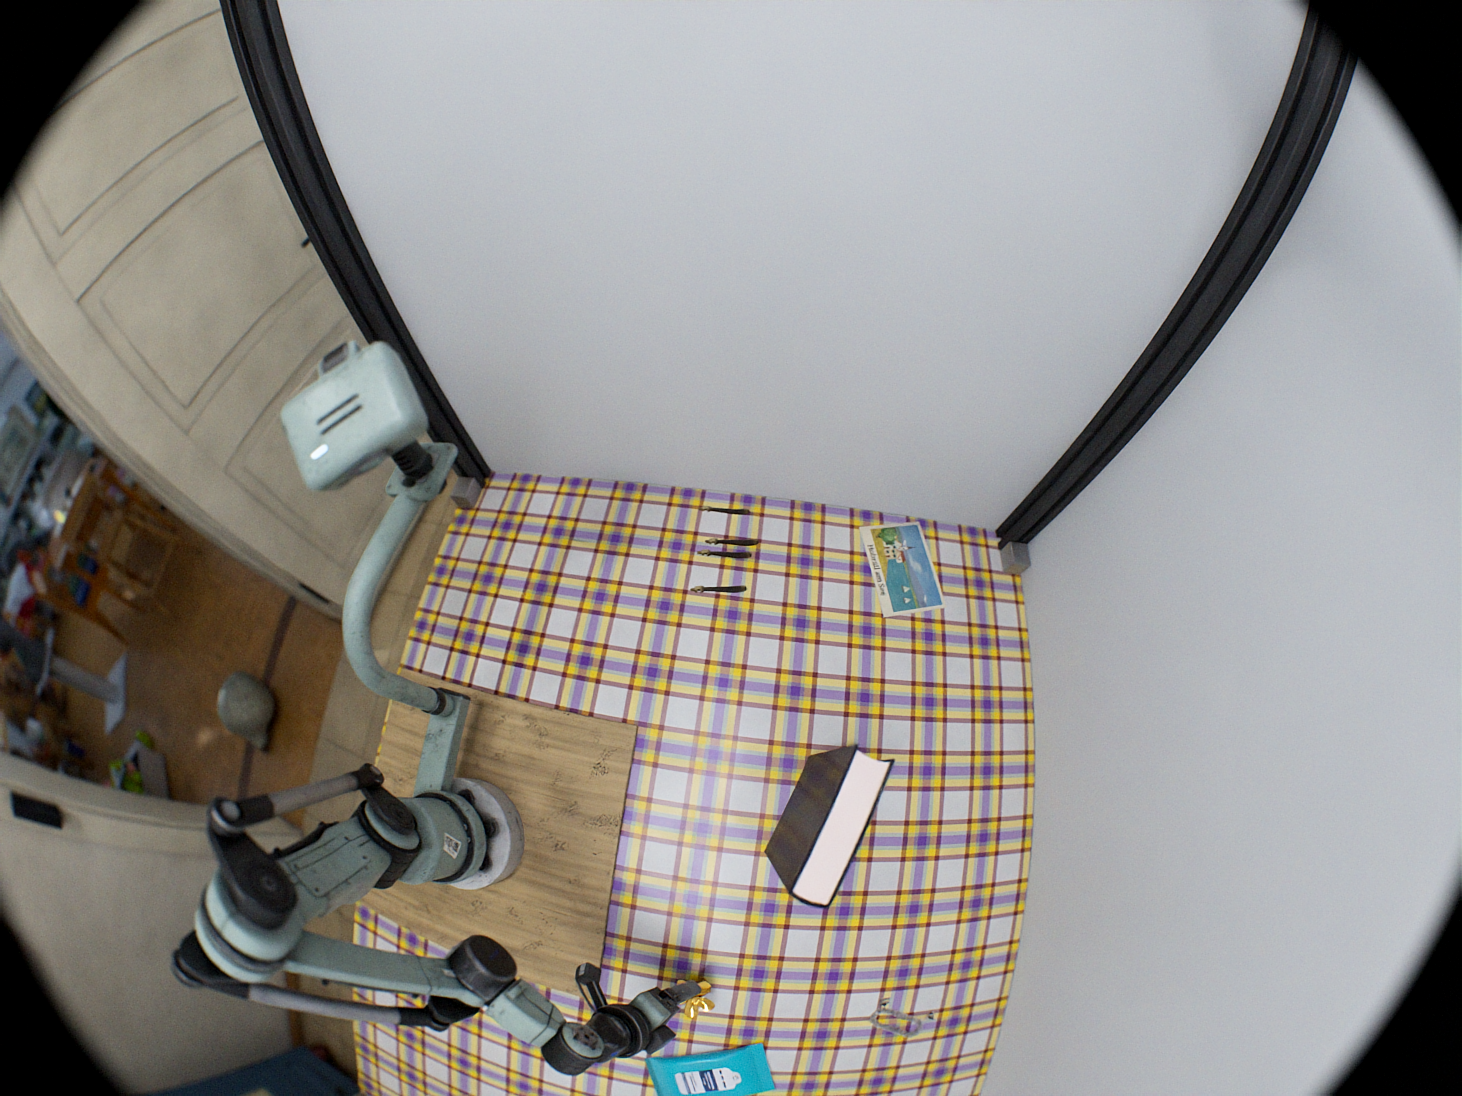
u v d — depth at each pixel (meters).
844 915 0.444
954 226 0.294
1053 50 0.124
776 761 0.537
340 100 0.170
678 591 0.639
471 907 0.423
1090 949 0.277
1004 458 0.538
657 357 0.488
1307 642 0.149
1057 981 0.296
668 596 0.635
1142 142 0.153
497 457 0.698
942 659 0.594
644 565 0.656
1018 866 0.454
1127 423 0.380
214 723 1.080
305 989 0.662
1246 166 0.103
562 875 0.456
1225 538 0.255
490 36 0.162
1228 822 0.184
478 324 0.451
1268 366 0.181
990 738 0.540
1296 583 0.167
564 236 0.352
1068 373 0.392
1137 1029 0.150
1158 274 0.249
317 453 0.207
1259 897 0.114
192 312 0.438
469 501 0.682
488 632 0.606
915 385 0.467
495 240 0.351
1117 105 0.138
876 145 0.247
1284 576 0.181
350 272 0.326
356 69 0.148
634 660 0.594
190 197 0.280
